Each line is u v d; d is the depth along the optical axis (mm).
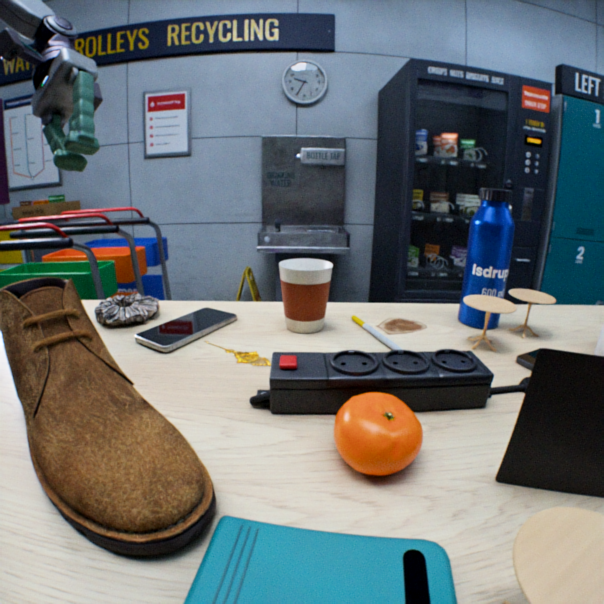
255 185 2377
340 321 552
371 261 2516
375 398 263
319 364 336
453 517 206
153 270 2567
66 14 1930
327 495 231
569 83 1555
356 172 2347
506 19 1950
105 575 161
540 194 1687
